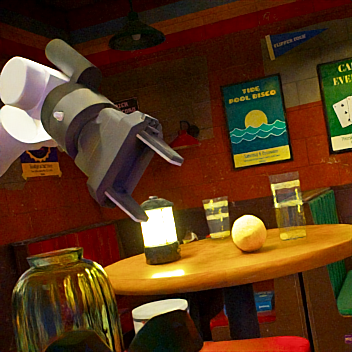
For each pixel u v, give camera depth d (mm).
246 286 1273
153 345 469
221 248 1312
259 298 3200
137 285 1049
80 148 685
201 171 4239
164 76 4248
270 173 4087
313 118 3957
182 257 1264
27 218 3637
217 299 4307
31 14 3996
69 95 697
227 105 4112
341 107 3878
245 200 4162
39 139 814
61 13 4379
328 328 2893
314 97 3939
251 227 1122
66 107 687
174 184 4314
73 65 727
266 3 3970
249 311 1275
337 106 3885
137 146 670
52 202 3920
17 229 3529
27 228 3623
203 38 4129
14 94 719
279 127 4018
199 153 4229
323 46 3886
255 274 991
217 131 4171
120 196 658
